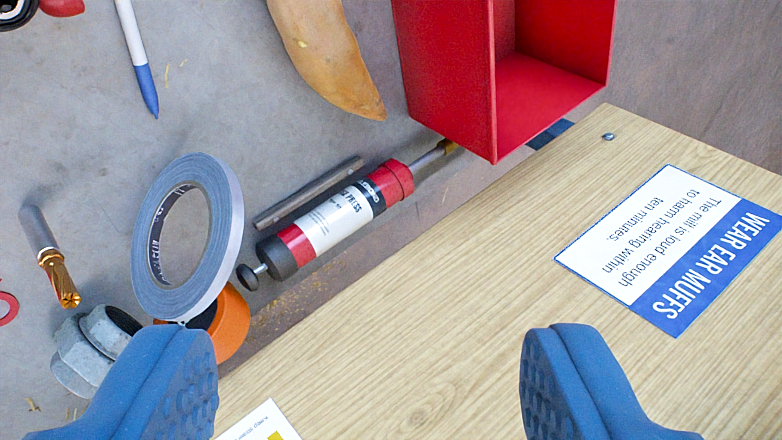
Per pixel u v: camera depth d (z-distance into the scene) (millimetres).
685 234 590
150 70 419
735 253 562
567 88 590
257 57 467
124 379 77
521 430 479
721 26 2968
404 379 531
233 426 526
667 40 2676
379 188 582
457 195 2241
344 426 509
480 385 514
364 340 568
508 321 555
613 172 672
